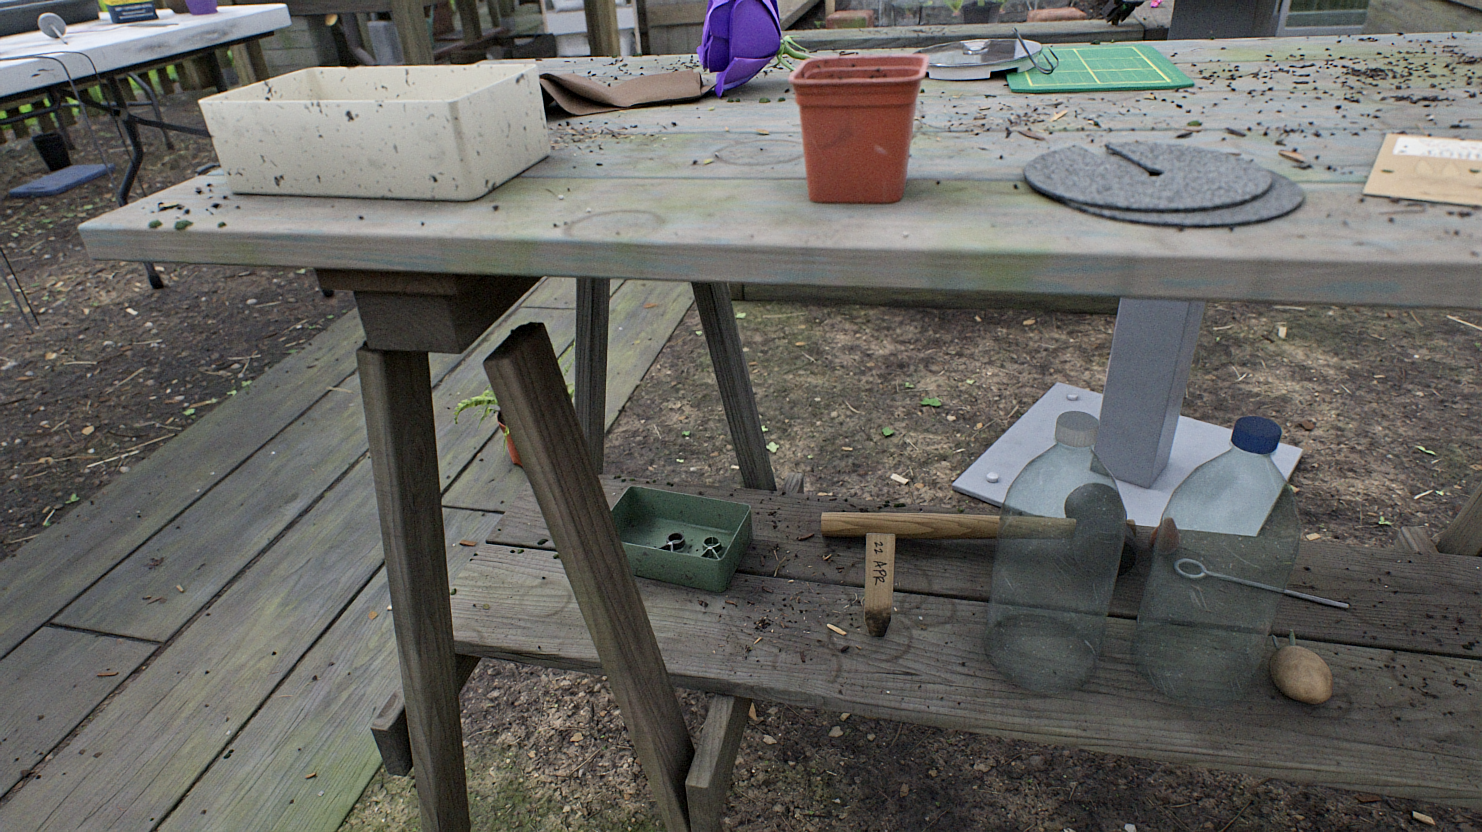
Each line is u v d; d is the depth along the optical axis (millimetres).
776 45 758
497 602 954
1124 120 611
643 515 1060
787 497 1078
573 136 679
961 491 1563
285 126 561
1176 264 413
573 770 1127
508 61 1001
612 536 716
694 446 1752
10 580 1538
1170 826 1012
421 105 525
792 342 2104
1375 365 1836
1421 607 859
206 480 1769
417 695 814
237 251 545
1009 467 1599
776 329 2177
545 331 640
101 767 1184
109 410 2052
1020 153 561
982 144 585
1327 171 492
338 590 1457
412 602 749
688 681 855
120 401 2089
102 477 1813
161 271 2839
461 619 935
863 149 480
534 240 490
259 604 1442
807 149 490
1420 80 650
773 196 521
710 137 649
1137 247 418
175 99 5533
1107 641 849
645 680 755
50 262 3001
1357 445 1605
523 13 8115
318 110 548
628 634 731
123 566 1550
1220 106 626
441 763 891
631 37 5023
